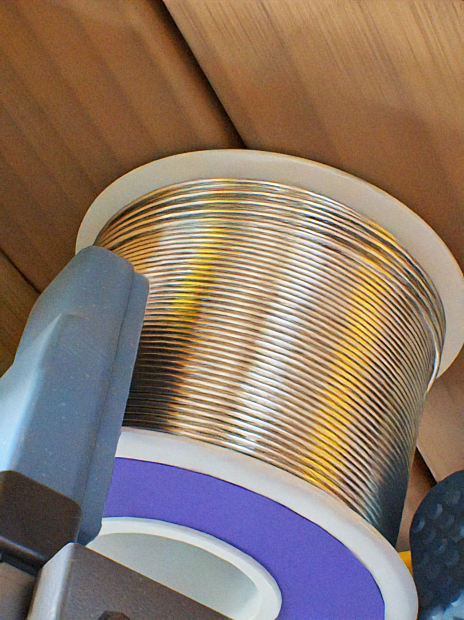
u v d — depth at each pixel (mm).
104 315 159
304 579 178
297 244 197
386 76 189
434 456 262
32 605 112
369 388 187
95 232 229
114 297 163
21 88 209
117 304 162
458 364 237
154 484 168
